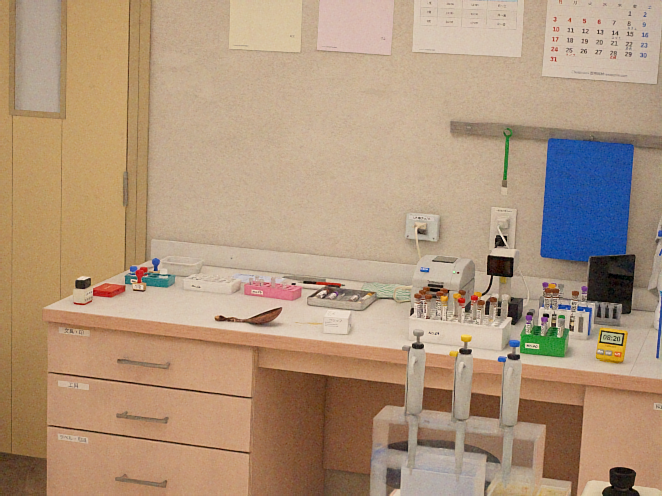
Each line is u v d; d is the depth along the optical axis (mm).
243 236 4517
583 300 4033
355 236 4420
